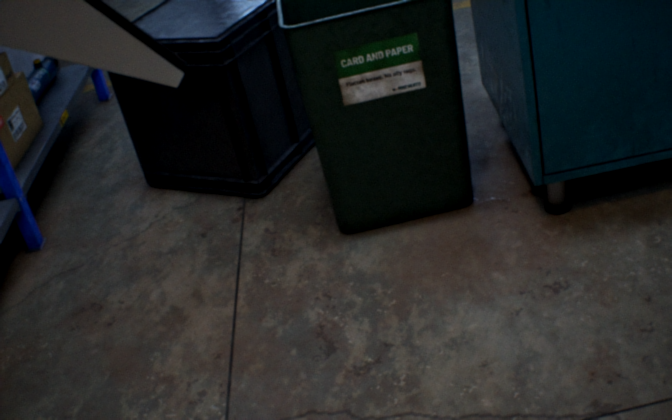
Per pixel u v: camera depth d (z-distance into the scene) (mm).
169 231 2016
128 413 1482
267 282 1749
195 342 1625
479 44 2009
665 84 1553
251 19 1958
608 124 1592
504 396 1331
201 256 1889
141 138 2151
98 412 1500
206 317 1688
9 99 2176
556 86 1547
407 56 1628
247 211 2019
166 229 2027
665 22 1487
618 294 1478
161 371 1568
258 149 2025
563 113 1576
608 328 1409
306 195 2025
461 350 1448
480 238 1722
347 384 1437
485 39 1896
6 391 1604
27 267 2013
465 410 1325
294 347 1552
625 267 1537
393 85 1657
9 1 109
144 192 2222
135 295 1809
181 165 2146
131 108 2108
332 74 1632
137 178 2304
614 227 1651
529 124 1586
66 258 2010
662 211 1660
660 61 1527
